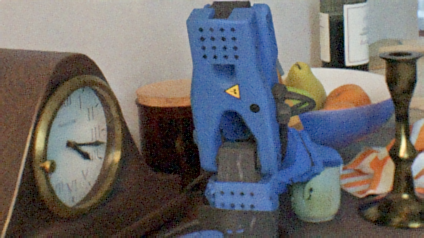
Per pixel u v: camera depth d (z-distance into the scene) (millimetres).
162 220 950
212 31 690
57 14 1031
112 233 884
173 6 1228
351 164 1124
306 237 918
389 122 1402
